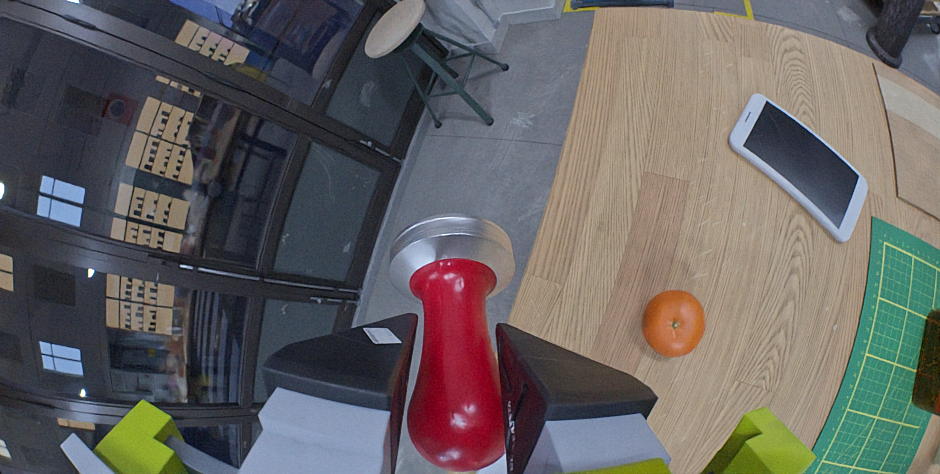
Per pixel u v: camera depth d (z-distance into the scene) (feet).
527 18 4.454
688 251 0.713
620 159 0.872
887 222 0.298
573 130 0.980
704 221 0.698
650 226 0.788
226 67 2.558
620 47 0.919
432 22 4.425
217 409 3.247
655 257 0.766
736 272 0.621
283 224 3.816
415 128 5.210
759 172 0.609
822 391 0.377
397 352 0.219
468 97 4.176
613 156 0.886
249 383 3.701
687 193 0.737
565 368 0.221
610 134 0.902
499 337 0.332
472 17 4.103
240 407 3.598
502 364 0.304
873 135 0.326
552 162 3.858
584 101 0.973
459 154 4.783
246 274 3.484
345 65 3.838
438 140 5.121
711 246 0.676
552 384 0.189
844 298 0.391
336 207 4.493
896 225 0.269
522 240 3.893
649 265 0.771
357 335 0.242
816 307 0.450
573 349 0.846
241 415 3.598
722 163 0.682
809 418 0.379
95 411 1.518
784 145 0.540
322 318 4.726
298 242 4.110
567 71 3.963
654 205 0.791
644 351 0.730
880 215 0.319
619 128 0.887
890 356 0.223
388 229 5.252
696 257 0.697
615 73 0.920
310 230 4.227
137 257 2.196
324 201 4.300
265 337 3.920
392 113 4.818
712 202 0.690
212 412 3.170
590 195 0.910
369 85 4.310
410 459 4.149
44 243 1.049
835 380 0.356
